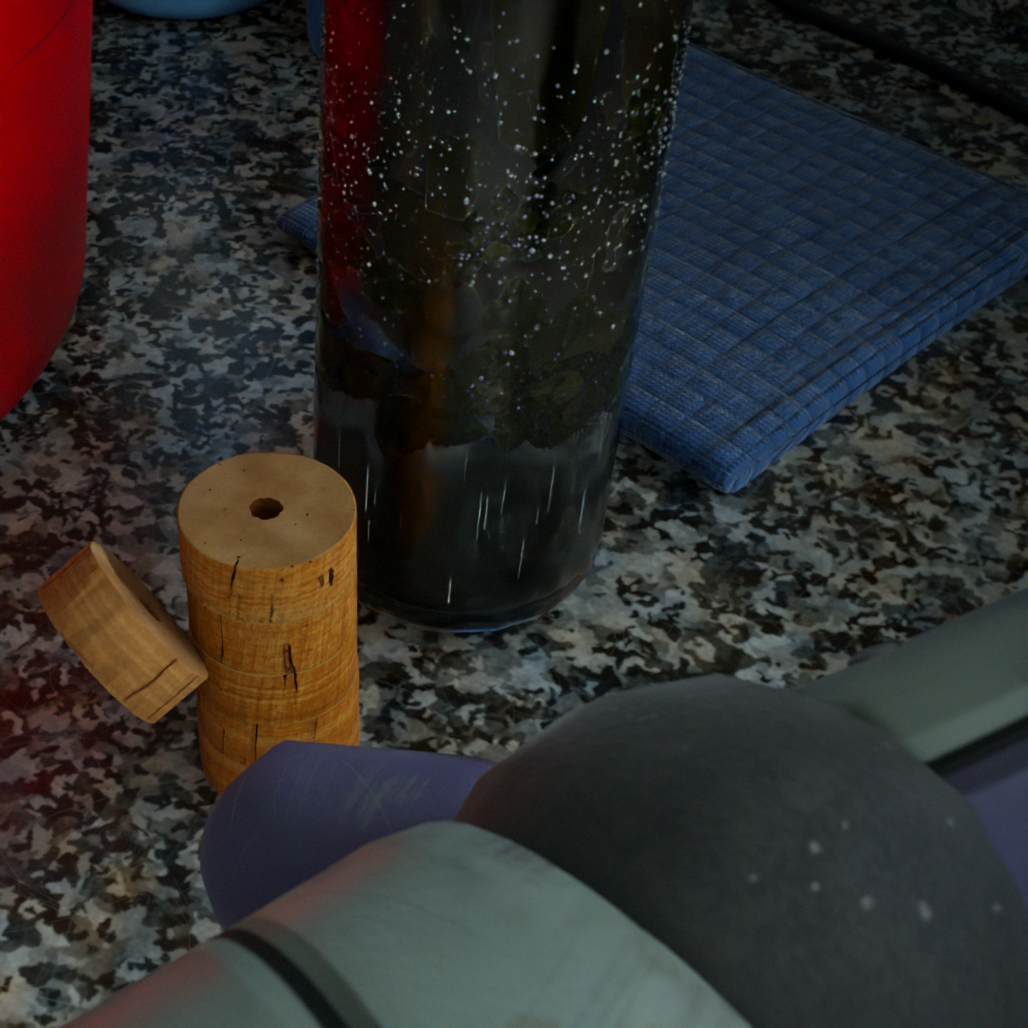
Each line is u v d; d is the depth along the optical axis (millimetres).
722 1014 54
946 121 537
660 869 57
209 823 111
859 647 390
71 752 371
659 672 385
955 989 57
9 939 340
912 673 64
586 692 381
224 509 324
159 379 456
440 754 109
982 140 530
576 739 63
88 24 414
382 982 54
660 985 54
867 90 550
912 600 399
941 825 59
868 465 431
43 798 363
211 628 329
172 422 444
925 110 542
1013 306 474
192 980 57
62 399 450
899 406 446
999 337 465
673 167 504
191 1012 55
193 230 501
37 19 371
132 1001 57
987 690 63
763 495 424
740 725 61
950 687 63
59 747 372
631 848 58
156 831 357
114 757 370
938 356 459
